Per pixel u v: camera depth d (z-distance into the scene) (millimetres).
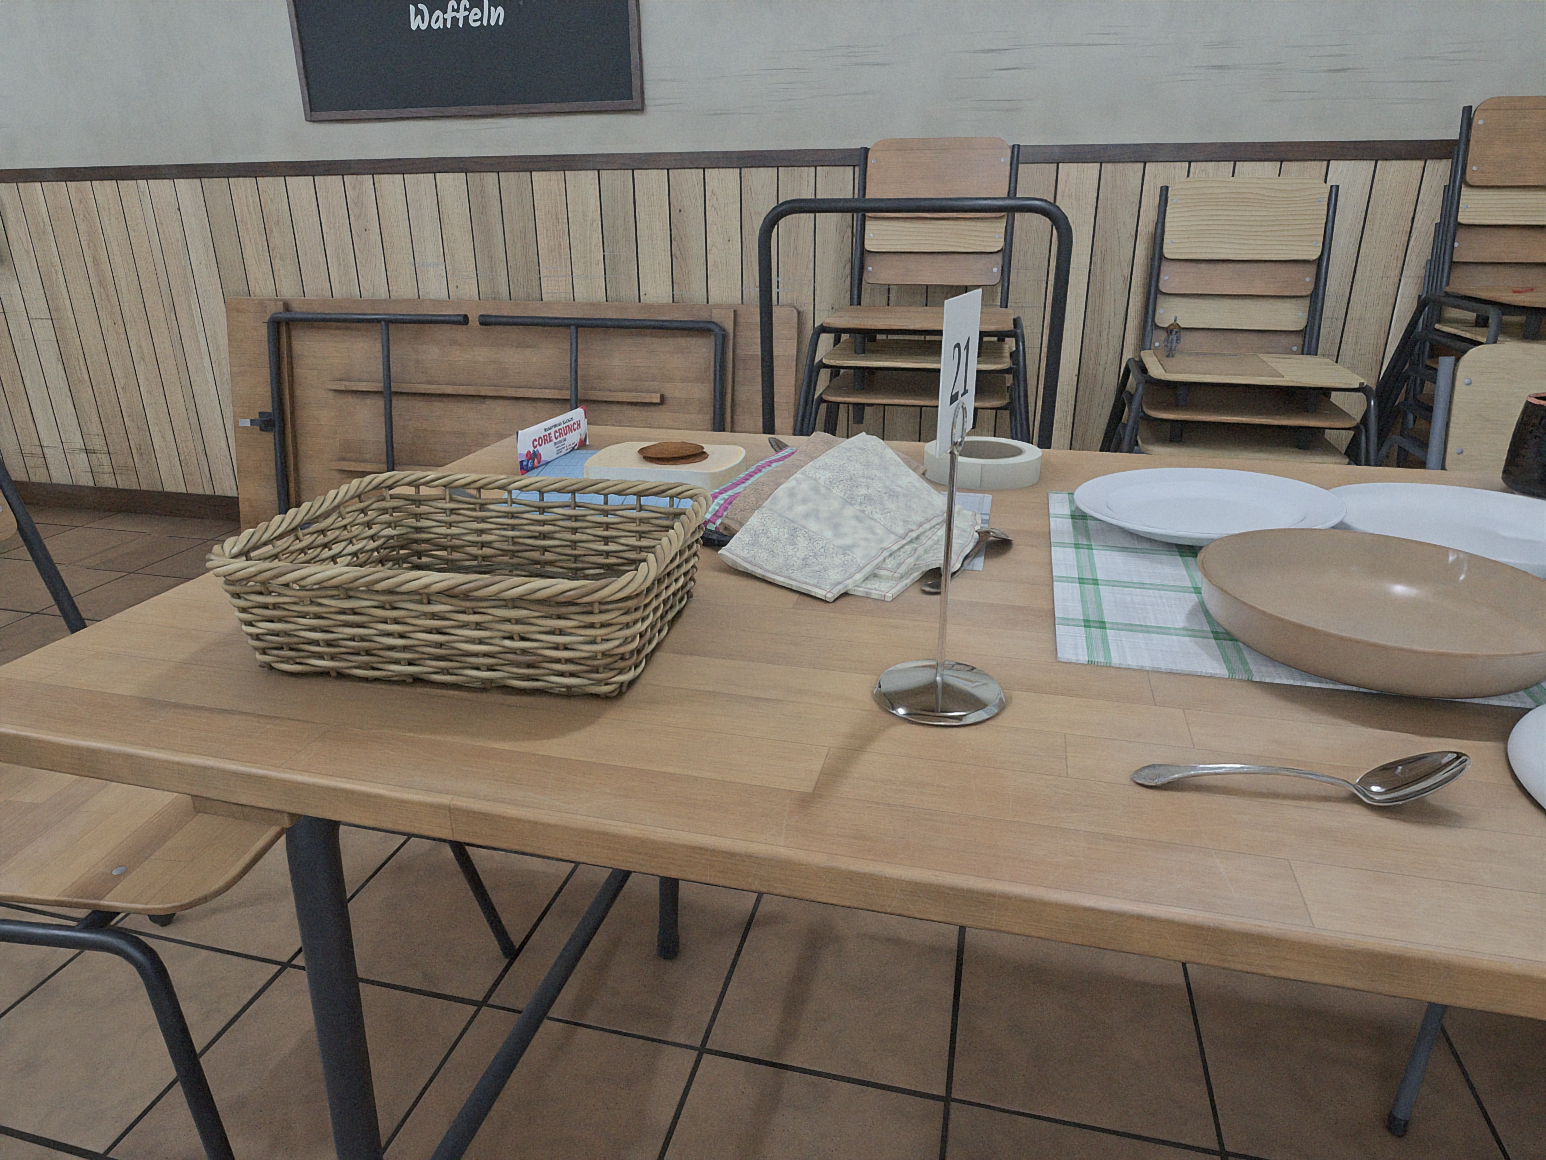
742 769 454
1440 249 2005
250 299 2907
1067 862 388
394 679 536
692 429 2649
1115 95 2196
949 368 436
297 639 528
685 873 409
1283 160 2158
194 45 2689
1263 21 2079
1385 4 2017
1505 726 485
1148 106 2188
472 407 2796
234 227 2860
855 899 392
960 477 898
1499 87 2019
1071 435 2489
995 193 2165
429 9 2480
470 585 483
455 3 2459
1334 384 1762
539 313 2693
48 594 2641
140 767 473
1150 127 2201
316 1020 586
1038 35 2191
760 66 2356
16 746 492
